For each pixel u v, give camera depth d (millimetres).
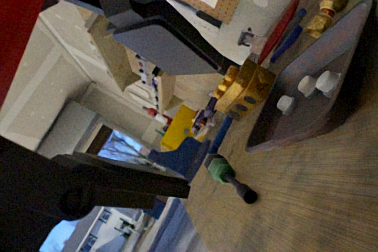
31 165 60
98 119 3845
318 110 207
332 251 134
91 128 3744
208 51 102
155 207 755
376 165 137
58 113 3567
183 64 112
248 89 432
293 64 283
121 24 95
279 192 221
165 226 7806
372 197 128
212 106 1403
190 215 518
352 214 135
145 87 2696
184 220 5504
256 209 246
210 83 1646
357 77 164
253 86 434
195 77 1682
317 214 160
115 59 1791
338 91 152
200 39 97
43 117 3251
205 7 978
